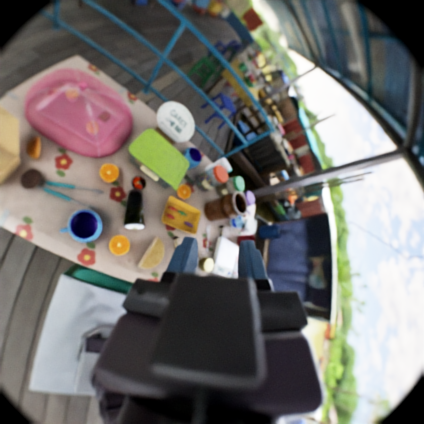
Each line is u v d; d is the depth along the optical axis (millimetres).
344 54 1498
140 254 525
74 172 395
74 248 374
